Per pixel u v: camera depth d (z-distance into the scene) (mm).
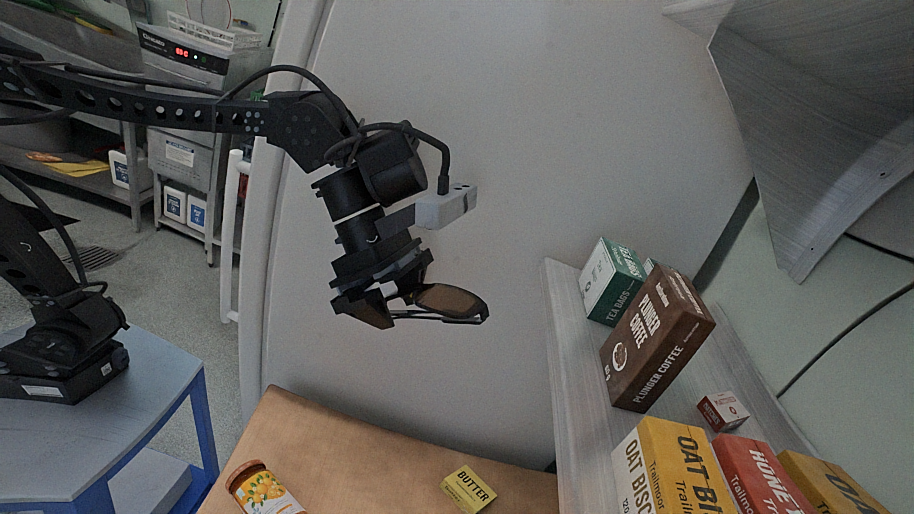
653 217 516
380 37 435
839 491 247
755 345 426
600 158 487
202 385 795
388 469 619
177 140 1764
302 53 447
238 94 1810
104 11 1974
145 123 384
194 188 2089
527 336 618
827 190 353
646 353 297
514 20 417
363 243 437
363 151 403
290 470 544
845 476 264
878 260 317
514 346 629
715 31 299
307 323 641
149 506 830
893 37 220
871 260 321
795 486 234
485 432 731
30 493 512
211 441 912
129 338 724
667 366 294
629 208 513
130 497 833
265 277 617
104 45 1962
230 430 1371
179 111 1690
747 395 394
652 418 249
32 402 587
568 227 533
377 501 561
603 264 424
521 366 647
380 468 615
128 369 671
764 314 428
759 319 434
